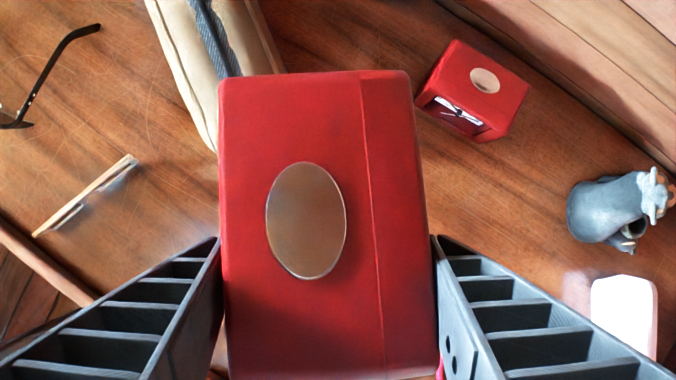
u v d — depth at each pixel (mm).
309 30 549
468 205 549
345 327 128
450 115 536
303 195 134
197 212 532
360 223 135
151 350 98
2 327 1332
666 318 557
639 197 440
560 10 433
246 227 132
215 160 536
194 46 421
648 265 559
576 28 442
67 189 524
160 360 91
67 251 521
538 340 99
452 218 547
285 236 131
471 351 98
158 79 537
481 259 137
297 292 129
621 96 498
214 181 535
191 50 421
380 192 137
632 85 465
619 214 465
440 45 556
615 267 556
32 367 84
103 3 537
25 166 522
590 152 561
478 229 548
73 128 528
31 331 903
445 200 548
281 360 125
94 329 108
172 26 422
